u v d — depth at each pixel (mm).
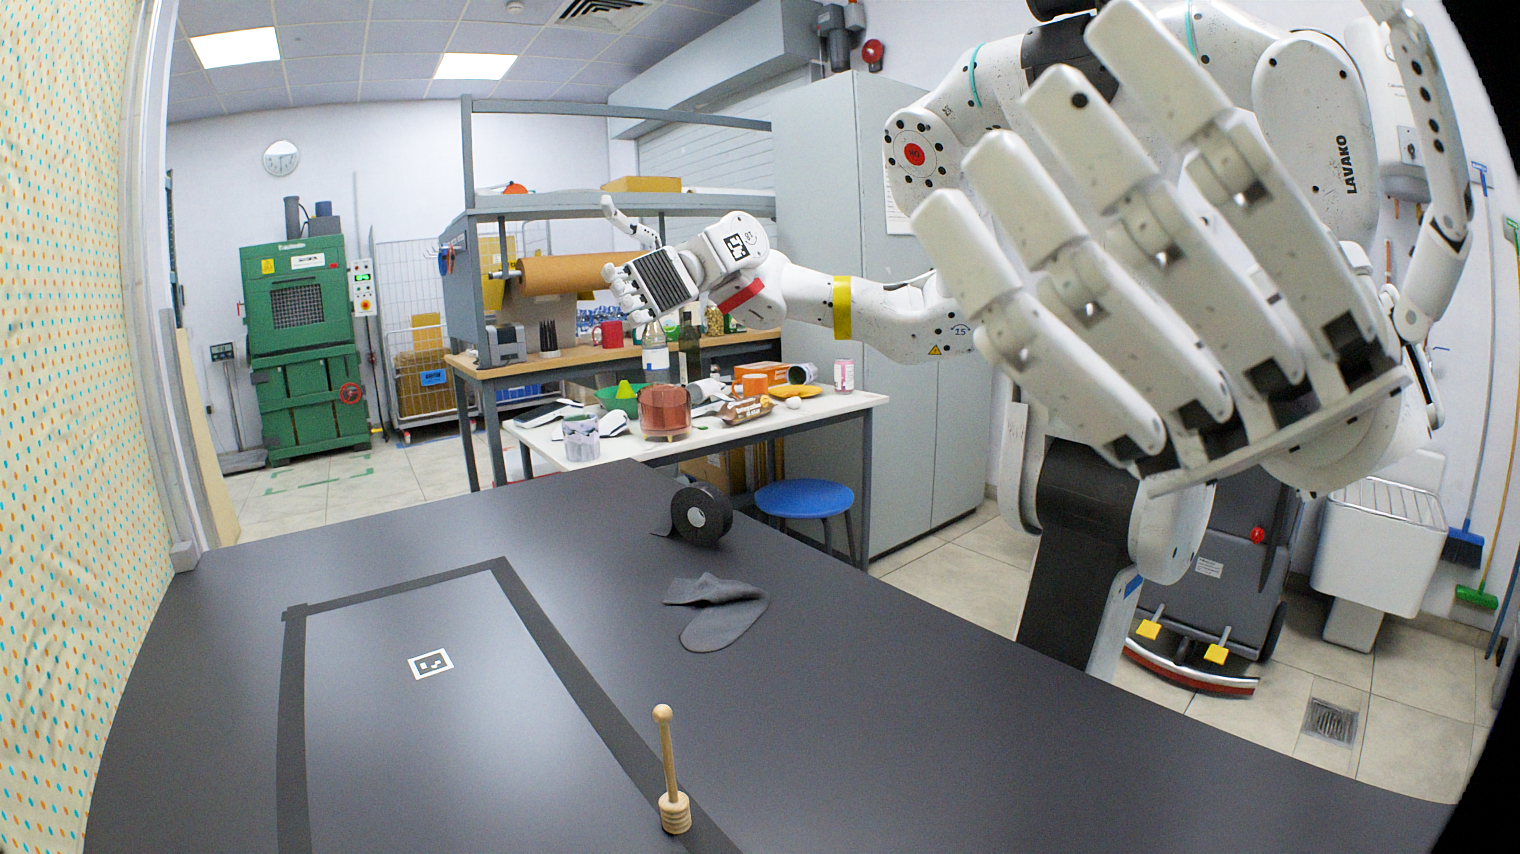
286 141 4065
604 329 2177
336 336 4101
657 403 1521
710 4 3459
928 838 331
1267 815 256
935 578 2182
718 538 784
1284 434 100
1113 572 545
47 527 347
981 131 594
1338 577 1211
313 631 588
